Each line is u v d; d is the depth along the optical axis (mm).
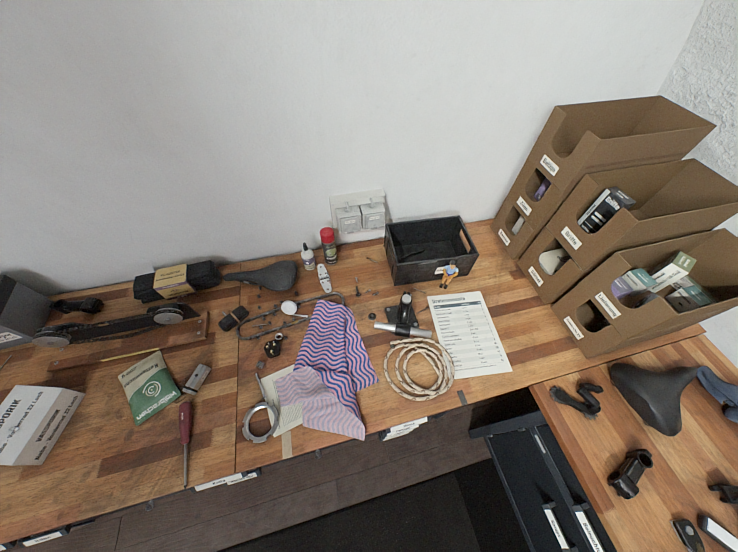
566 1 677
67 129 630
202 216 906
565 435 778
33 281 941
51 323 920
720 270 842
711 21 763
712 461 753
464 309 999
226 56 597
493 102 841
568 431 784
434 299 1020
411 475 1383
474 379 858
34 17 488
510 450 1115
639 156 804
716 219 784
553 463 875
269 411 788
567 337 949
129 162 719
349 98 728
